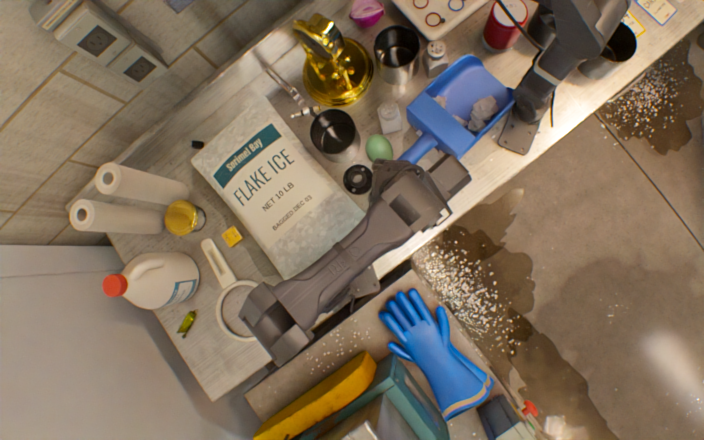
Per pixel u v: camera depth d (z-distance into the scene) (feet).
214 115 3.287
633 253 5.303
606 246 5.372
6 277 2.957
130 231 2.904
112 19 2.147
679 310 5.130
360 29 3.156
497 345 5.487
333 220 2.813
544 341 5.392
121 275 2.502
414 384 3.145
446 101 2.982
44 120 2.505
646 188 5.345
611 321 5.274
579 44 1.689
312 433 2.723
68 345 3.069
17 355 2.600
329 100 3.051
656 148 5.363
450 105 2.975
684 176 5.268
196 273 3.127
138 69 2.452
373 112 3.081
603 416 5.171
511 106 2.772
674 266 5.194
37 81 2.229
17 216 3.071
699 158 5.250
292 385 3.455
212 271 3.172
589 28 1.563
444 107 2.915
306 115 3.117
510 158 2.894
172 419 3.518
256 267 3.117
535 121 2.827
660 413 5.041
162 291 2.738
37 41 2.021
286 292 1.555
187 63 2.994
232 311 3.118
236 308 3.115
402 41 2.992
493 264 5.590
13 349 2.601
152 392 3.538
